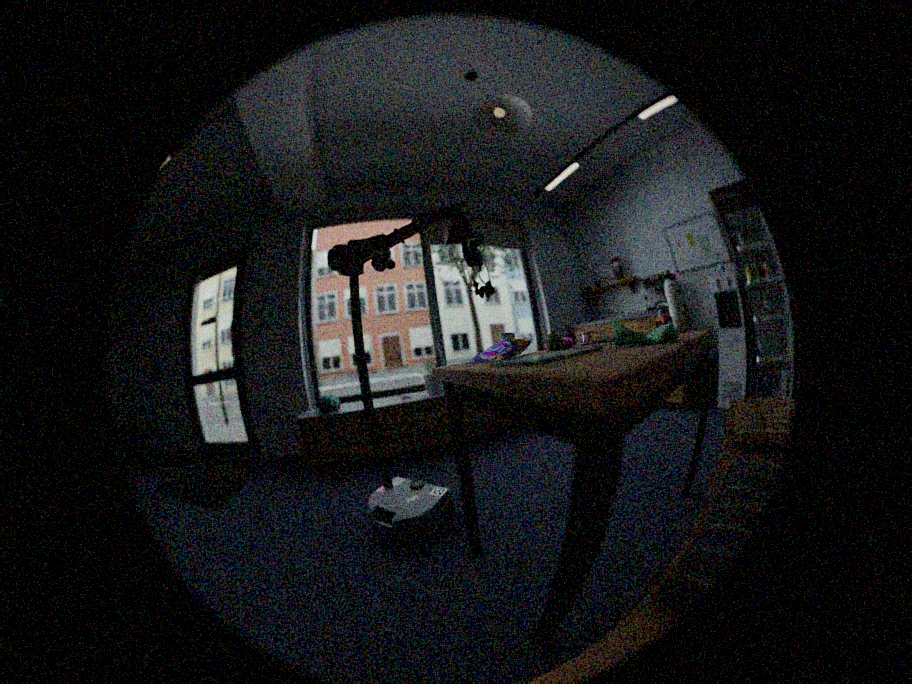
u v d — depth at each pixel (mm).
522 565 522
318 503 989
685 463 627
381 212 1887
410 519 717
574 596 166
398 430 1626
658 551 293
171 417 976
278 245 1545
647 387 144
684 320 471
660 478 655
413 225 691
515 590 413
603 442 152
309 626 185
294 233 1595
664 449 857
